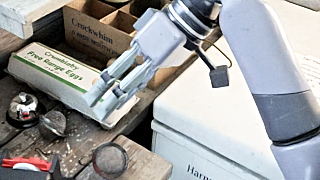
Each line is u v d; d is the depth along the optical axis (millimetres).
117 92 515
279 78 457
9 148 784
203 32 496
